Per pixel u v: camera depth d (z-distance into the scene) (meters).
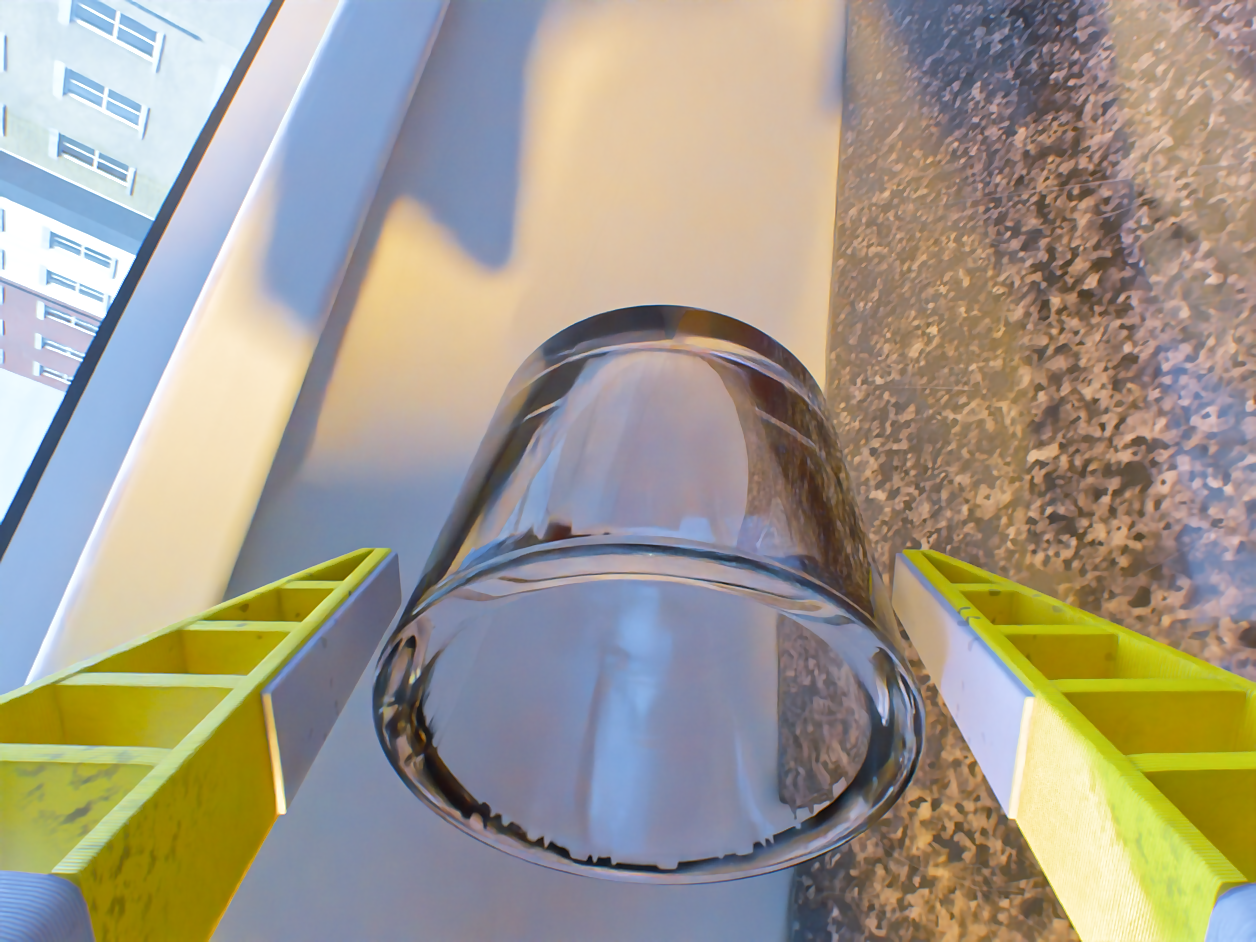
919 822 0.196
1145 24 0.227
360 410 0.198
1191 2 0.216
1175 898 0.062
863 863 0.205
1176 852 0.062
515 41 0.260
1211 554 0.165
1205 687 0.086
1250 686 0.086
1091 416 0.198
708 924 0.208
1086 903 0.075
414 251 0.219
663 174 0.279
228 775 0.080
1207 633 0.160
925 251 0.269
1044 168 0.239
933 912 0.185
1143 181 0.209
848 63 0.353
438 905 0.176
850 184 0.318
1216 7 0.209
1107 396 0.196
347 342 0.201
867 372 0.271
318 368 0.196
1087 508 0.190
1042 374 0.214
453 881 0.179
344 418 0.196
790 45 0.344
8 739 0.083
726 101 0.309
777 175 0.313
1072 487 0.196
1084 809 0.076
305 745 0.096
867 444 0.259
